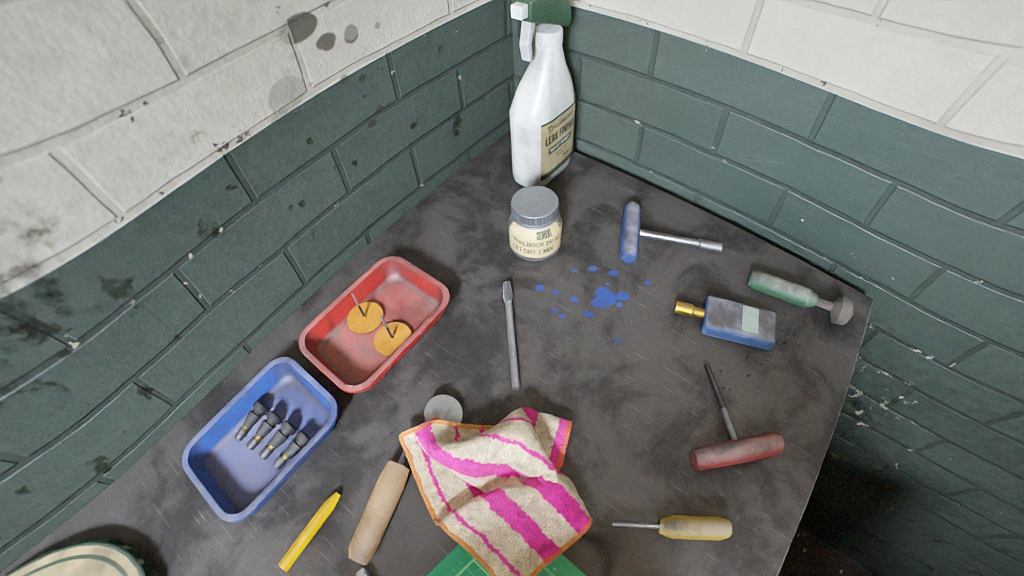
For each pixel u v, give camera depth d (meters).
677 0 0.489
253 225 0.477
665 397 0.493
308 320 0.558
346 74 0.478
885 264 0.545
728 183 0.628
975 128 0.392
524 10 0.463
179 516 0.419
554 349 0.530
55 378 0.365
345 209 0.585
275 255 0.524
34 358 0.346
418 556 0.405
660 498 0.432
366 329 0.539
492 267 0.599
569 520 0.402
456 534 0.392
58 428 0.386
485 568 0.390
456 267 0.600
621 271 0.591
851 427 0.789
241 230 0.466
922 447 0.704
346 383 0.491
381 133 0.570
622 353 0.525
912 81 0.398
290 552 0.393
